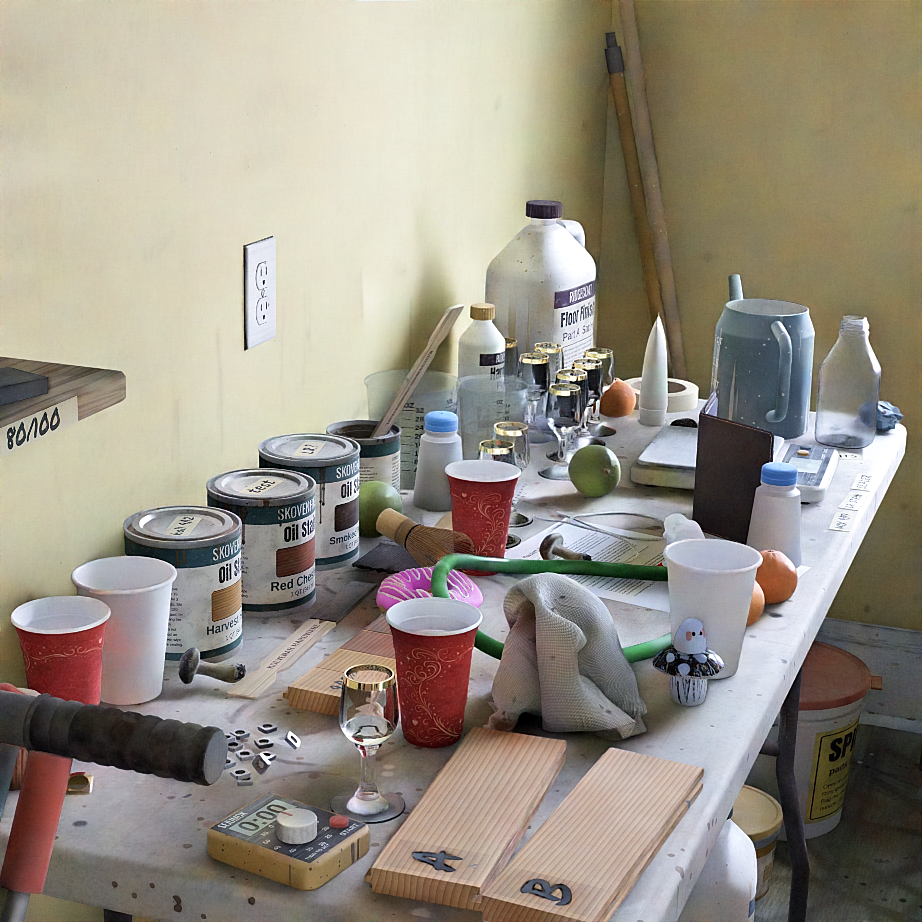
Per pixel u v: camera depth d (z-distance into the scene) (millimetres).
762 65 3152
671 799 1402
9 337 1570
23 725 1052
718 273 3275
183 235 1841
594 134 3207
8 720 1059
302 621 1787
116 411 1757
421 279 2490
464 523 1901
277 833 1320
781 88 3151
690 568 1634
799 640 1782
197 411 1916
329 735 1540
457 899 1276
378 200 2312
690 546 1708
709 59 3181
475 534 1899
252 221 1983
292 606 1803
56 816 1034
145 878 1321
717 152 3218
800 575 1947
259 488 1803
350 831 1333
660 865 1342
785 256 3225
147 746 1029
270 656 1693
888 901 2752
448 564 1800
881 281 3179
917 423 3222
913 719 3344
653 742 1543
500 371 2428
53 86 1587
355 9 2172
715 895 2380
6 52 1515
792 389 2434
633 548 2013
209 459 1956
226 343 1960
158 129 1767
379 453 2061
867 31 3077
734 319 2433
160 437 1847
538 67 2861
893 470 2428
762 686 1662
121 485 1784
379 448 2059
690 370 3340
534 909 1242
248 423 2035
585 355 2438
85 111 1640
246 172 1955
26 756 1417
